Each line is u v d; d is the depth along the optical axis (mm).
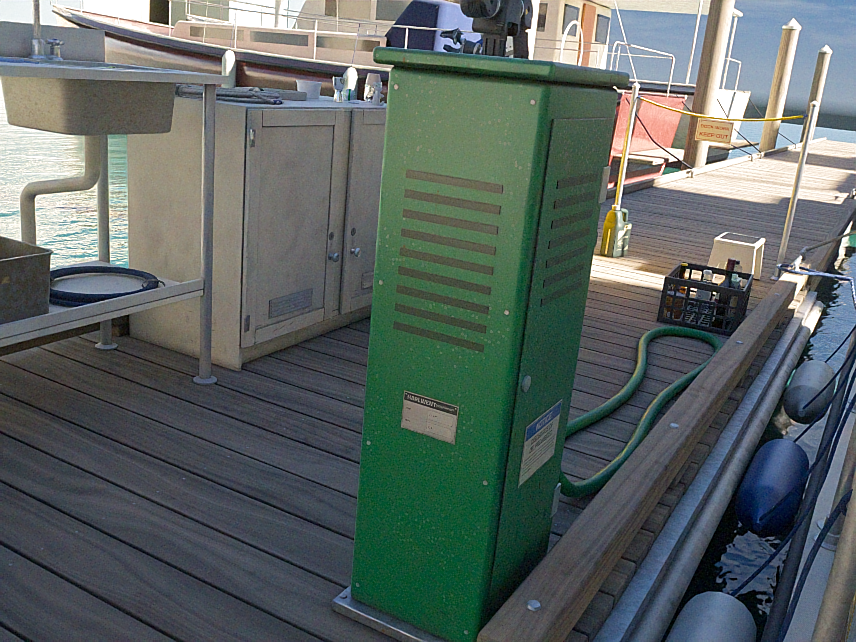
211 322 2443
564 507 1961
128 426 2154
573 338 1462
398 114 1247
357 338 3008
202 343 2444
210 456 2040
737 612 1716
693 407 2296
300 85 3092
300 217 2663
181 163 2515
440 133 1220
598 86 1311
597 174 1369
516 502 1394
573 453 2250
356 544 1477
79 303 2110
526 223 1185
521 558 1492
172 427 2183
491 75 1171
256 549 1680
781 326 3717
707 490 2214
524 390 1290
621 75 1349
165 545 1661
